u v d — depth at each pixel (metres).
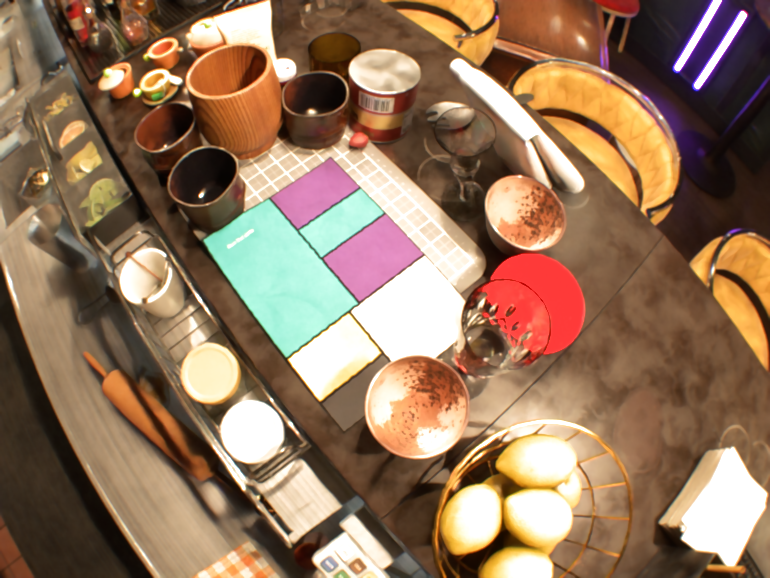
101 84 0.630
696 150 2.016
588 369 0.531
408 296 0.557
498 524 0.384
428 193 0.615
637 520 0.459
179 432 0.720
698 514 0.404
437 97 0.682
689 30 1.842
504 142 0.524
